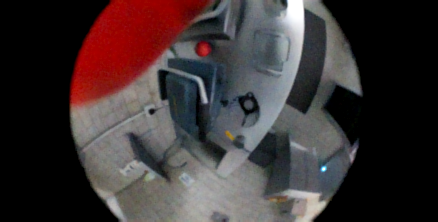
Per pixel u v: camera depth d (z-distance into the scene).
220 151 0.982
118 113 0.286
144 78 0.391
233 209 0.437
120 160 0.291
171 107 0.308
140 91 0.398
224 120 0.434
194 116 0.287
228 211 0.417
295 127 0.876
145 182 0.475
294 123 0.876
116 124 0.278
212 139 0.564
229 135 0.397
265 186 0.647
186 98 0.226
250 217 0.314
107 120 0.210
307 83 0.610
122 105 0.305
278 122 1.040
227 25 0.166
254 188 0.648
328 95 0.402
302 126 0.794
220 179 0.762
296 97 0.769
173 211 0.321
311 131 0.692
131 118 0.371
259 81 0.269
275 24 0.145
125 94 0.308
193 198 0.520
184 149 1.030
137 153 0.304
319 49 0.304
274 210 0.304
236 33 0.238
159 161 0.742
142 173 0.521
